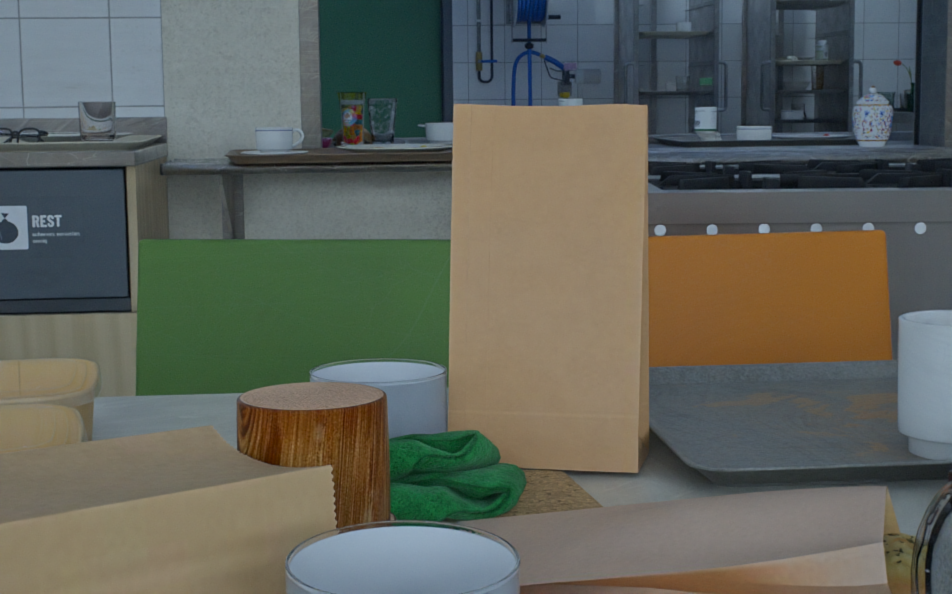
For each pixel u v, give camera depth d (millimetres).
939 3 3670
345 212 3555
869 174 2644
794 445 1090
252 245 1827
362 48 8299
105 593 644
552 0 8252
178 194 3515
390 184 3557
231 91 3497
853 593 695
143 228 3079
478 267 1049
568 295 1039
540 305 1042
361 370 1100
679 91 7701
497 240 1049
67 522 634
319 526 706
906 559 723
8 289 2971
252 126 3511
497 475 923
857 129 3746
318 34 3493
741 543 719
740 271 1831
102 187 2963
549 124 1053
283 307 1819
